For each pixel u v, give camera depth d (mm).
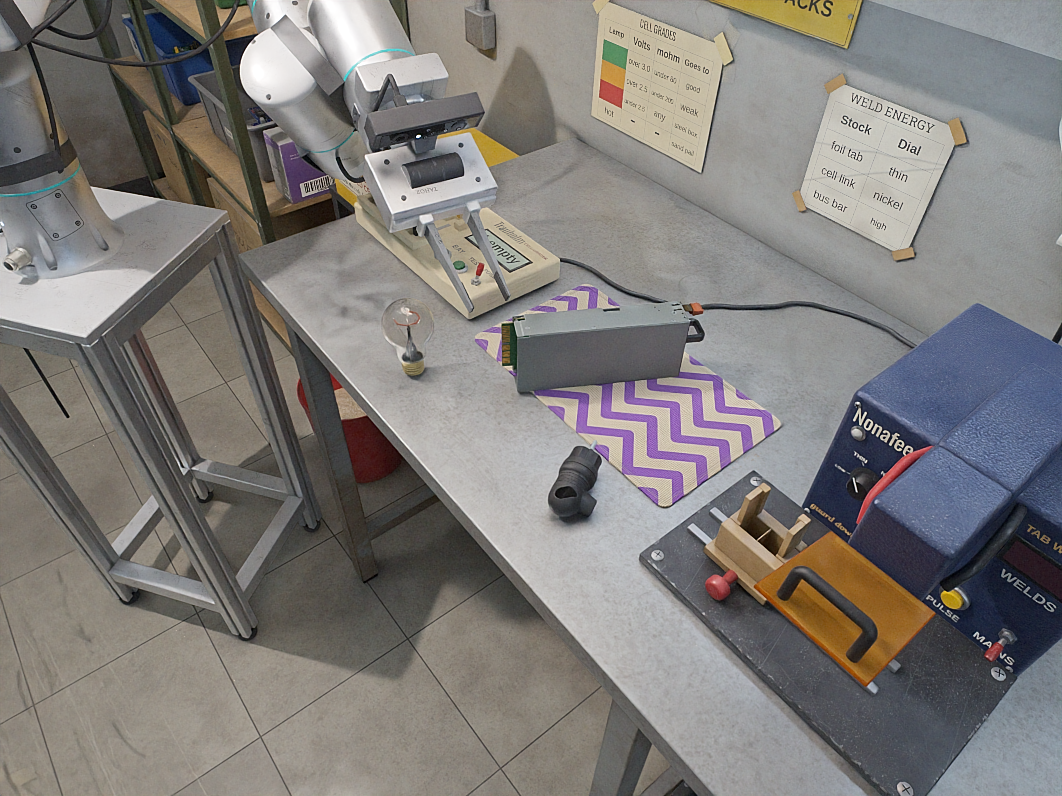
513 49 1372
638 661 622
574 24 1217
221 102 1949
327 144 900
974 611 615
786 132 989
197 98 2098
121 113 2508
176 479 1162
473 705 1434
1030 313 837
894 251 934
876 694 594
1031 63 730
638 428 813
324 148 906
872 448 627
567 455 786
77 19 2275
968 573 495
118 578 1474
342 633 1535
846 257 1000
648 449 791
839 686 598
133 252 1055
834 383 878
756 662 611
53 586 1593
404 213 767
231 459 1866
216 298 2343
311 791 1314
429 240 787
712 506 727
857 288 1007
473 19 1379
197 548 1262
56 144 926
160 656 1487
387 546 1691
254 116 1897
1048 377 574
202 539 1264
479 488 751
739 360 904
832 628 635
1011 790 554
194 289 2374
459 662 1496
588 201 1171
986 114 783
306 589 1606
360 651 1507
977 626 619
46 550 1658
